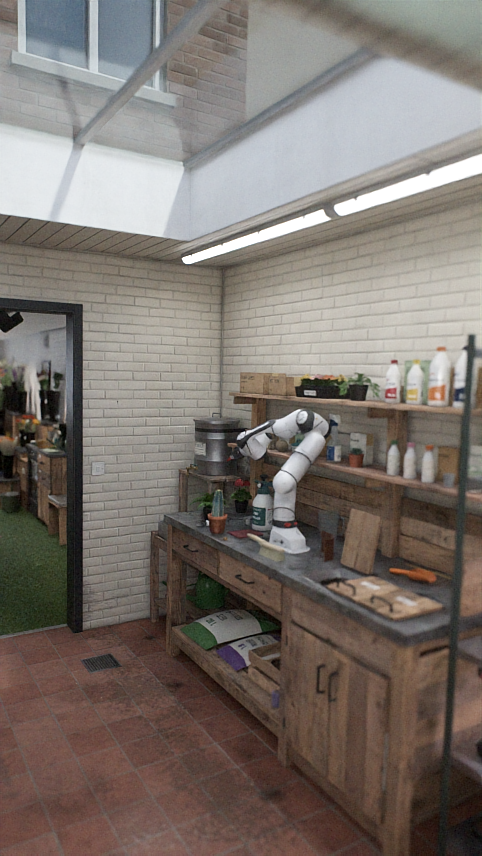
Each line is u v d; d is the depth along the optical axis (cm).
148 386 430.6
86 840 234.4
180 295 436.5
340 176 248.4
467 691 234.5
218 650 350.1
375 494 316.8
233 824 244.7
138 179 346.2
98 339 409.3
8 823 242.2
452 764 219.8
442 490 251.4
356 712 234.7
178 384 442.1
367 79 233.7
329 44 582.7
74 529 412.0
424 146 211.0
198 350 447.9
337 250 343.2
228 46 453.9
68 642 404.8
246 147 308.3
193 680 358.7
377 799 226.1
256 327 416.8
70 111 400.7
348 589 250.1
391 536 301.3
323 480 353.0
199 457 420.2
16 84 382.9
